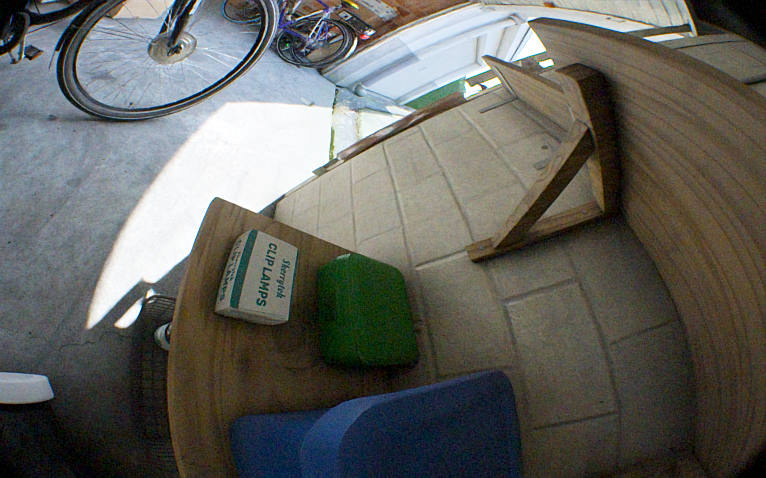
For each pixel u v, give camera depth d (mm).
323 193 858
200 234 308
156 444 282
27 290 273
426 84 4718
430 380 387
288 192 1108
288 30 1641
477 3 1514
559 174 256
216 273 300
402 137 759
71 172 437
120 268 498
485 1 1445
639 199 230
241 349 272
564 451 203
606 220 338
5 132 216
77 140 455
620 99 136
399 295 442
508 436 227
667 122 101
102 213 501
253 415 217
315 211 832
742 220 70
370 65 2420
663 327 222
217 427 189
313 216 825
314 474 82
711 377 108
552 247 379
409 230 571
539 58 566
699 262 143
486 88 660
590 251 338
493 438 204
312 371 326
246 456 156
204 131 900
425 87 4765
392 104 4638
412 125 819
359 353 316
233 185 919
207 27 1196
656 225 215
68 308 348
